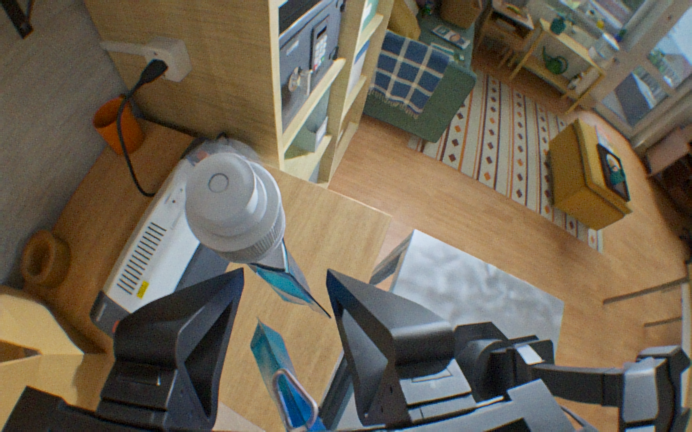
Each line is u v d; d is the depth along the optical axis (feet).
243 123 1.510
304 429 0.408
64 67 1.010
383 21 3.120
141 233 1.185
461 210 5.031
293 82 1.647
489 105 6.282
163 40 1.018
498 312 1.866
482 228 4.957
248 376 1.244
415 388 0.213
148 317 0.223
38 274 1.176
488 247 4.834
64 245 1.259
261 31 0.907
